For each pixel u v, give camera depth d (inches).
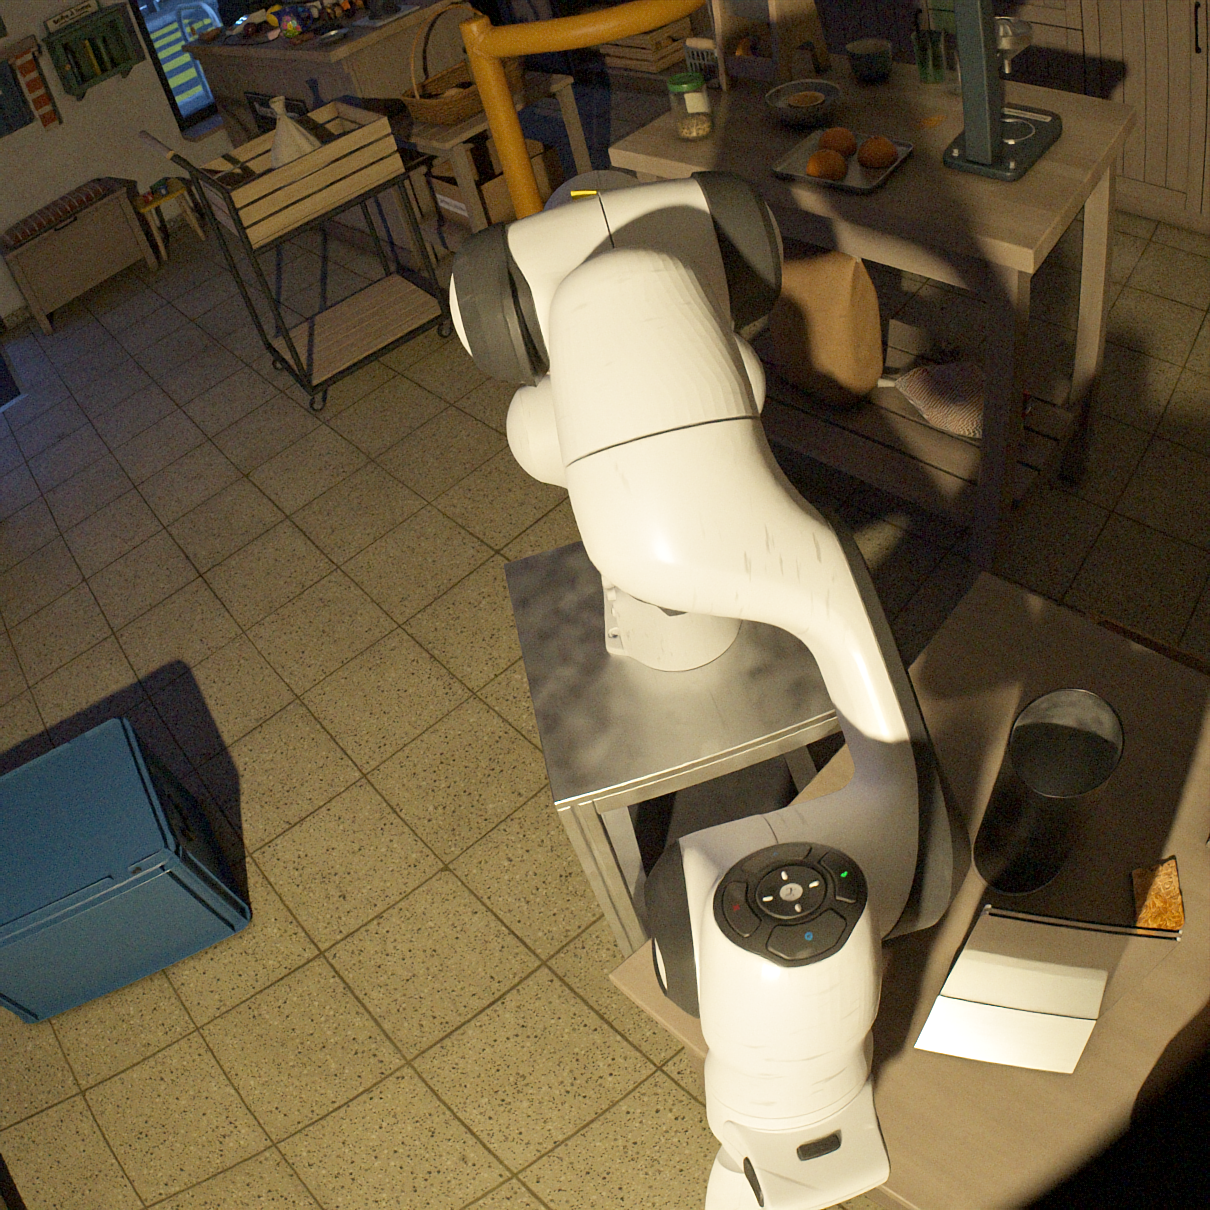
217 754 77.64
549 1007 50.52
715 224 22.07
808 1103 11.83
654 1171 37.81
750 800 50.70
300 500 106.36
